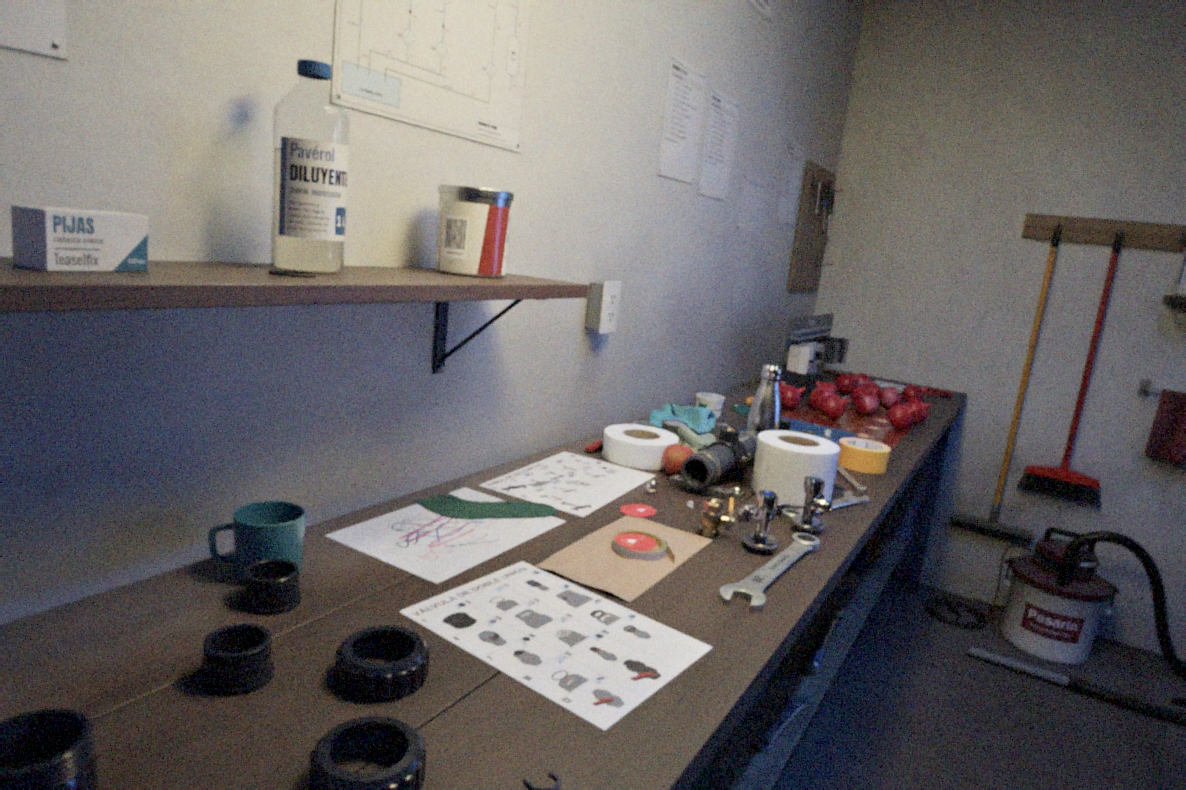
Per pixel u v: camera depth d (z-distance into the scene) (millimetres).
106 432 827
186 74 825
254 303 707
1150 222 2645
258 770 598
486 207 1080
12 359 735
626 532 1133
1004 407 2957
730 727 764
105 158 772
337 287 786
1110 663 2679
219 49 851
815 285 3159
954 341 3022
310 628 811
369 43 1022
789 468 1381
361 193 1064
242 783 582
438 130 1164
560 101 1422
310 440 1073
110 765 584
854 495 1494
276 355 997
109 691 671
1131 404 2739
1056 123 2754
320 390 1071
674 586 1008
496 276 1119
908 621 2846
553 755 655
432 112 1146
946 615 2929
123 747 605
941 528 3132
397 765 576
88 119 751
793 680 1969
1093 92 2684
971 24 2855
